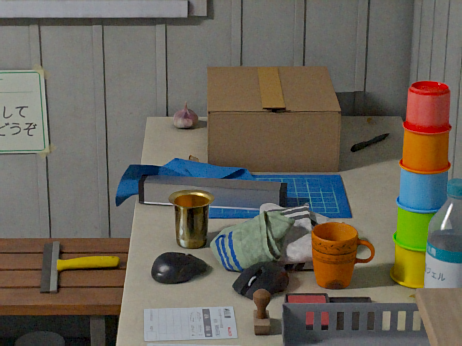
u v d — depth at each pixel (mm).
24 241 2944
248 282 2017
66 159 2947
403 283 2046
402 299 2005
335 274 2019
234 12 2815
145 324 1920
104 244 2930
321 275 2031
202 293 2023
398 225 2042
